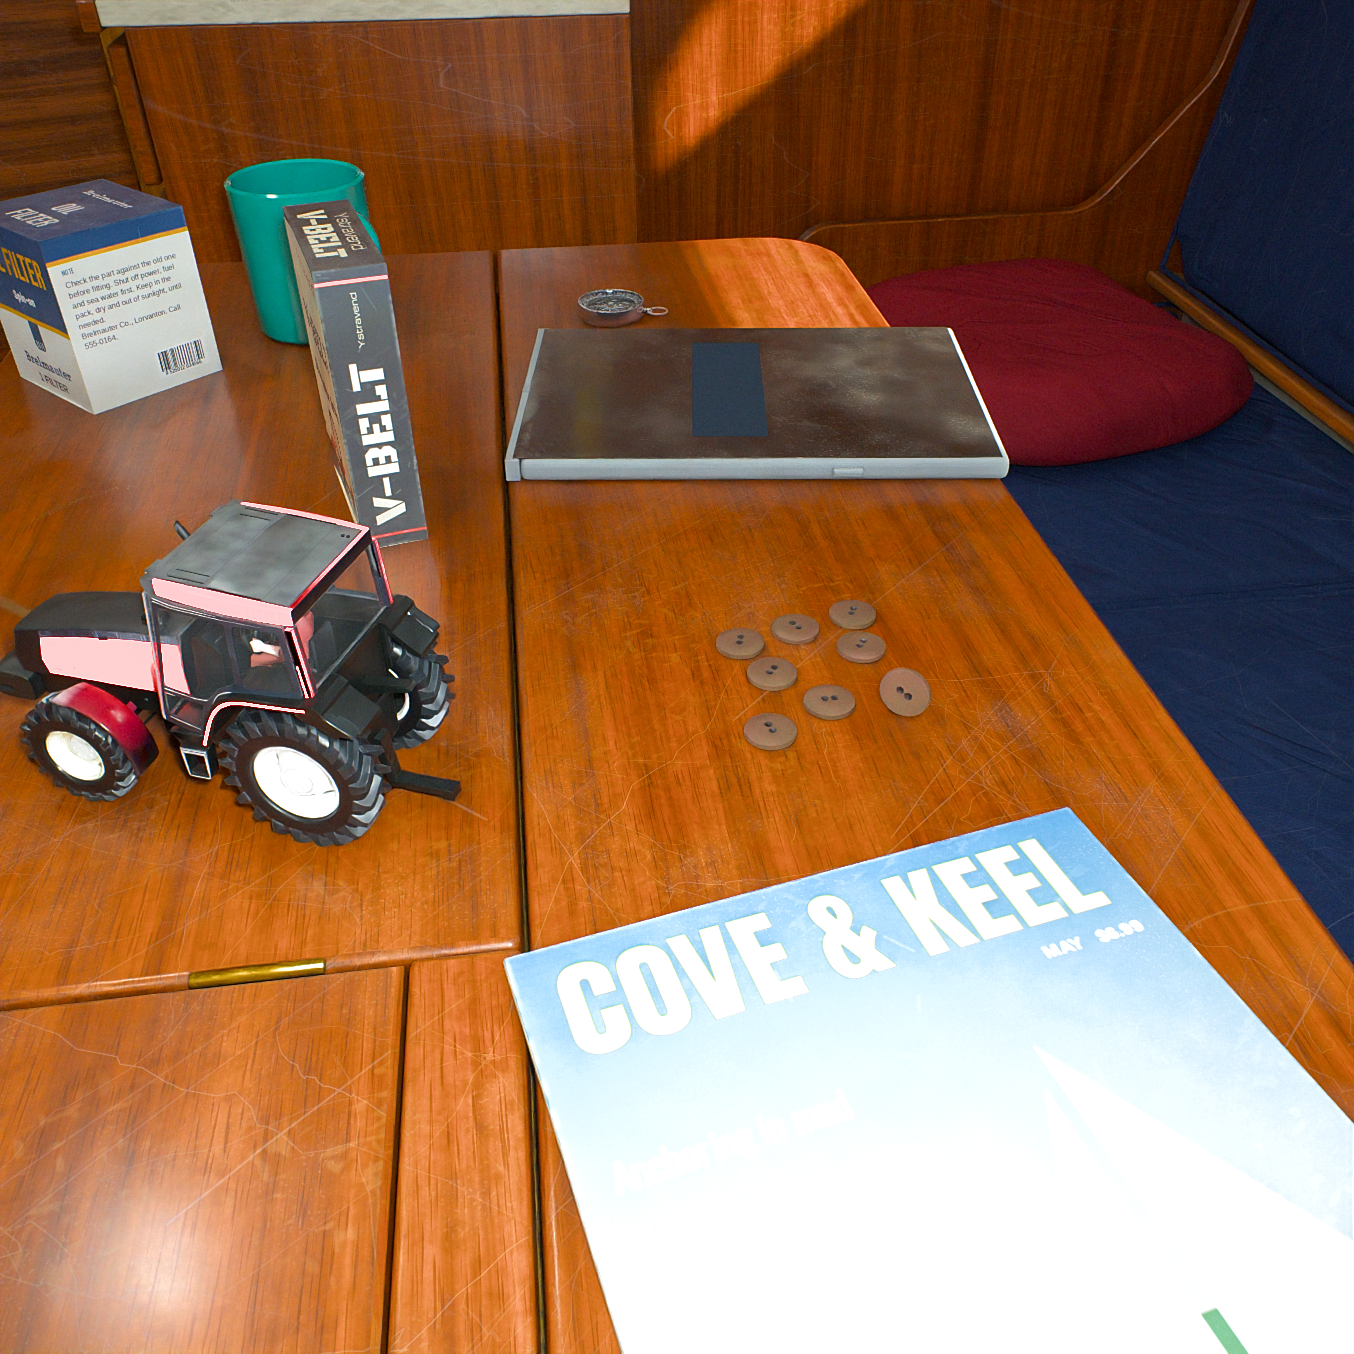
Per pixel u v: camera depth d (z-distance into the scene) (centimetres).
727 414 67.0
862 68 141.0
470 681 50.1
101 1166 33.2
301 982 38.0
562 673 50.5
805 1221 31.2
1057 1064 34.8
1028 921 39.0
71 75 153.8
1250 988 37.6
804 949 38.2
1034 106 145.9
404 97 102.4
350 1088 35.0
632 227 110.9
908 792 44.6
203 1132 34.0
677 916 39.3
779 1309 29.5
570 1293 30.3
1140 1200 31.6
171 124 101.5
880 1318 29.3
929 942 38.4
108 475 64.6
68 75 153.6
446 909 40.3
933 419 66.3
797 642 51.9
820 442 64.3
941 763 45.9
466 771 45.7
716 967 37.6
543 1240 31.7
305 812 41.9
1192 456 123.8
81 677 44.0
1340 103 124.8
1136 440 118.9
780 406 67.8
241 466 65.3
